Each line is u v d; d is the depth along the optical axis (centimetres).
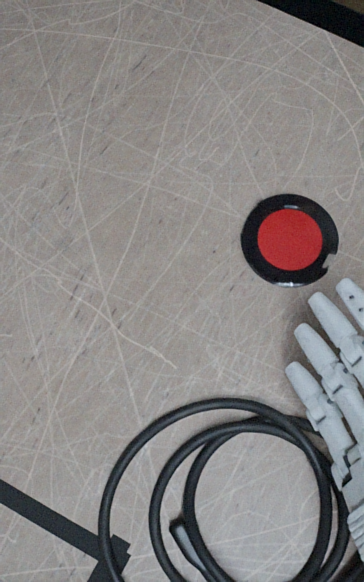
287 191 47.4
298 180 47.7
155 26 51.5
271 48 50.8
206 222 46.8
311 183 47.6
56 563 40.5
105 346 44.4
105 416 43.0
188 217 46.9
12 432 42.8
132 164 48.1
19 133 48.9
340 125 48.9
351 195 47.3
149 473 42.0
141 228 46.7
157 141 48.6
